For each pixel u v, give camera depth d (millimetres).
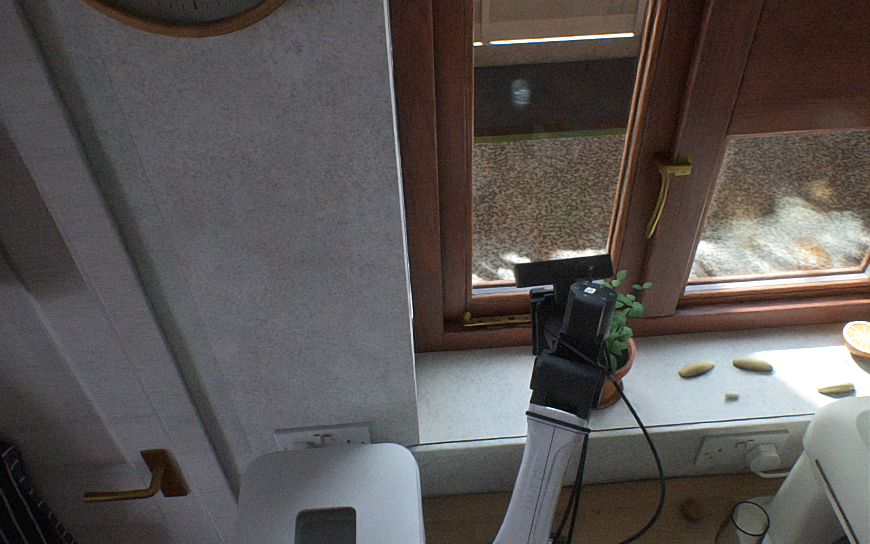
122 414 1158
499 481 1298
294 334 990
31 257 921
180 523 1407
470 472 1270
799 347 1321
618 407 1237
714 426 1206
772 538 1198
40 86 701
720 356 1310
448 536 1259
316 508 978
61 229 850
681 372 1276
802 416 1215
